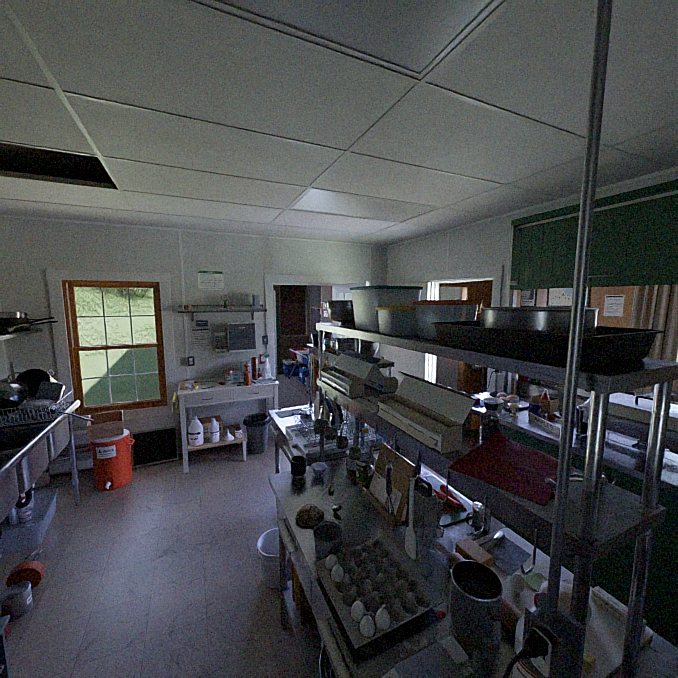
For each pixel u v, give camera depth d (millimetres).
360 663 824
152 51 1030
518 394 3009
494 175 2064
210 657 1638
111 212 2923
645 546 668
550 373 599
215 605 1916
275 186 2258
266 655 1647
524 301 5480
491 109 1341
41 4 866
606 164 1898
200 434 3461
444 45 1013
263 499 2934
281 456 3739
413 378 1177
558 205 2541
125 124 1459
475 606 842
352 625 888
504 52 1037
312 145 1652
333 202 2645
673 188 1899
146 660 1625
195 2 858
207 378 3868
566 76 1149
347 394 1412
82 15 900
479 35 970
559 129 1500
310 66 1098
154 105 1316
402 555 1131
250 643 1704
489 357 720
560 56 1054
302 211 2885
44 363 3213
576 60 1072
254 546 2375
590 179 494
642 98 1275
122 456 3118
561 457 553
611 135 1562
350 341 2214
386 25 939
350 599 984
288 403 5652
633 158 1809
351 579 1042
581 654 575
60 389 2488
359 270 4557
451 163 1881
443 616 892
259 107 1331
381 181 2166
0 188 2291
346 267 4468
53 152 2151
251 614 1861
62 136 1565
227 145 1658
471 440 974
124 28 943
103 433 3059
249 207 2770
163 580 2088
